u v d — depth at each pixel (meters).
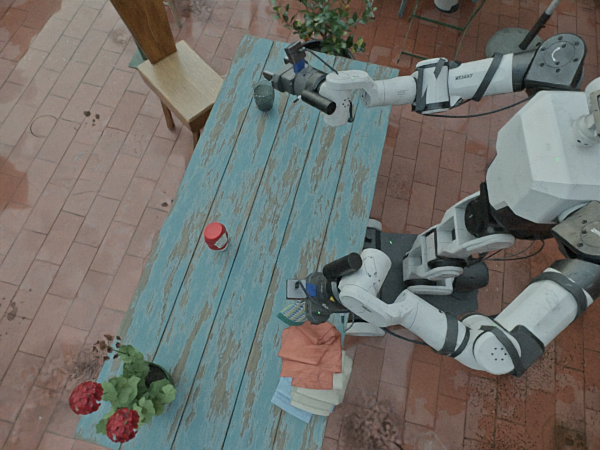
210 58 2.543
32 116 2.305
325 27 1.828
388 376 1.885
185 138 2.310
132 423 0.751
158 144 2.285
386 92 0.959
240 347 1.183
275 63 1.599
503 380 1.910
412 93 0.977
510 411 1.858
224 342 1.186
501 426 1.833
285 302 1.241
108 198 2.142
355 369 1.888
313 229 1.339
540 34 2.798
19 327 1.871
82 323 1.894
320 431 1.112
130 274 1.995
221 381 1.145
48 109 2.329
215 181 1.385
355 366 1.893
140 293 1.225
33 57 2.463
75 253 2.018
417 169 2.324
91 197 2.138
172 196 2.168
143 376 0.992
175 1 2.711
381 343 1.940
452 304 1.861
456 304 1.862
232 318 1.214
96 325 1.894
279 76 1.023
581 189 0.712
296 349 1.161
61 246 2.027
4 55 2.456
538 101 0.794
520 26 2.816
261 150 1.443
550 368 1.943
